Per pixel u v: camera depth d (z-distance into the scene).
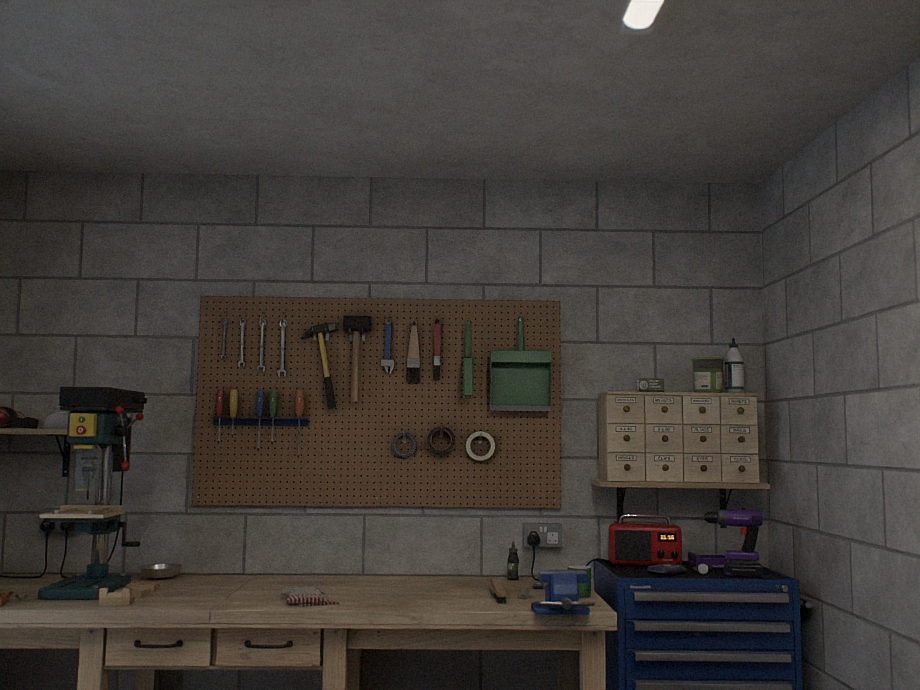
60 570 3.359
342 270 3.578
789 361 3.309
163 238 3.577
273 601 2.896
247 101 2.818
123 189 3.594
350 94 2.749
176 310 3.547
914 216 2.457
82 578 3.125
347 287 3.571
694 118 2.923
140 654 2.790
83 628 2.796
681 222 3.628
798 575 3.206
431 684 3.417
